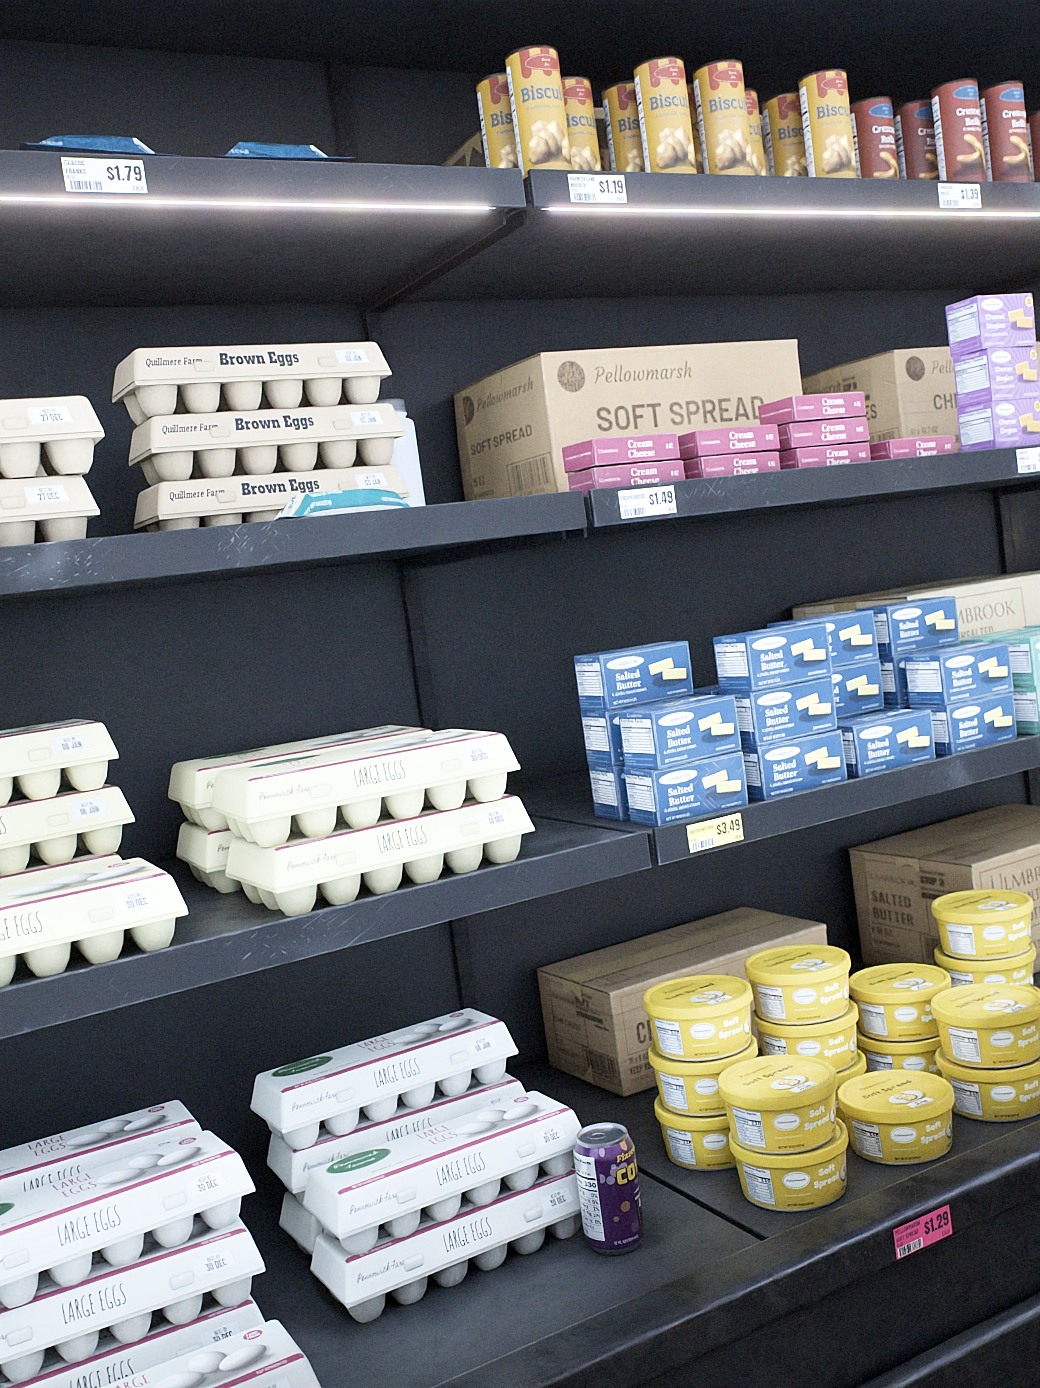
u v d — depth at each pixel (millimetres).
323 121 1895
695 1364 1248
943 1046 1684
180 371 1445
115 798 1436
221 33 1760
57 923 1223
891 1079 1648
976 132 1876
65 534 1277
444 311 1984
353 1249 1366
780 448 1700
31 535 1263
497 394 1836
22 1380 1223
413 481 1744
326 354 1530
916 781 1692
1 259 1479
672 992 1667
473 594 2009
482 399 1878
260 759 1513
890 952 2259
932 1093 1591
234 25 1742
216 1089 1827
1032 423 1877
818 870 2326
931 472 1756
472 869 1439
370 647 1931
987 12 2053
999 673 1790
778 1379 1294
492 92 1617
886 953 2268
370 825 1384
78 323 1738
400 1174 1387
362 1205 1362
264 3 1692
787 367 1902
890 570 2402
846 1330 1334
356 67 1918
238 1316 1299
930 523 2447
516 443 1810
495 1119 1488
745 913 2168
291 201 1386
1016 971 1830
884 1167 1561
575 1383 1166
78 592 1597
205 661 1818
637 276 1987
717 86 1673
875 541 2385
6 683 1698
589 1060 1924
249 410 1493
